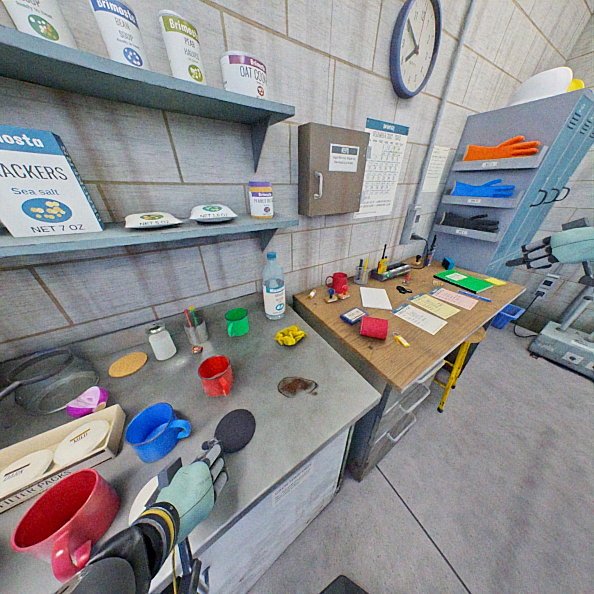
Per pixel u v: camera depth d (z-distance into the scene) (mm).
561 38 1529
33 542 337
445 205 1532
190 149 633
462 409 1453
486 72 1245
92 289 645
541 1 1251
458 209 1472
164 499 279
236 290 918
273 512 630
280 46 655
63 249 425
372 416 788
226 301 894
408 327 876
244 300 940
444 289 1183
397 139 1070
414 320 918
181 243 723
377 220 1255
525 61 1413
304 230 987
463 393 1560
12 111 462
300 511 785
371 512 1007
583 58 1654
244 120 636
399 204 1309
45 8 370
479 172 1333
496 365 1803
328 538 937
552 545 959
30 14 364
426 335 832
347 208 968
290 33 657
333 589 715
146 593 225
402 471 1143
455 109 1230
